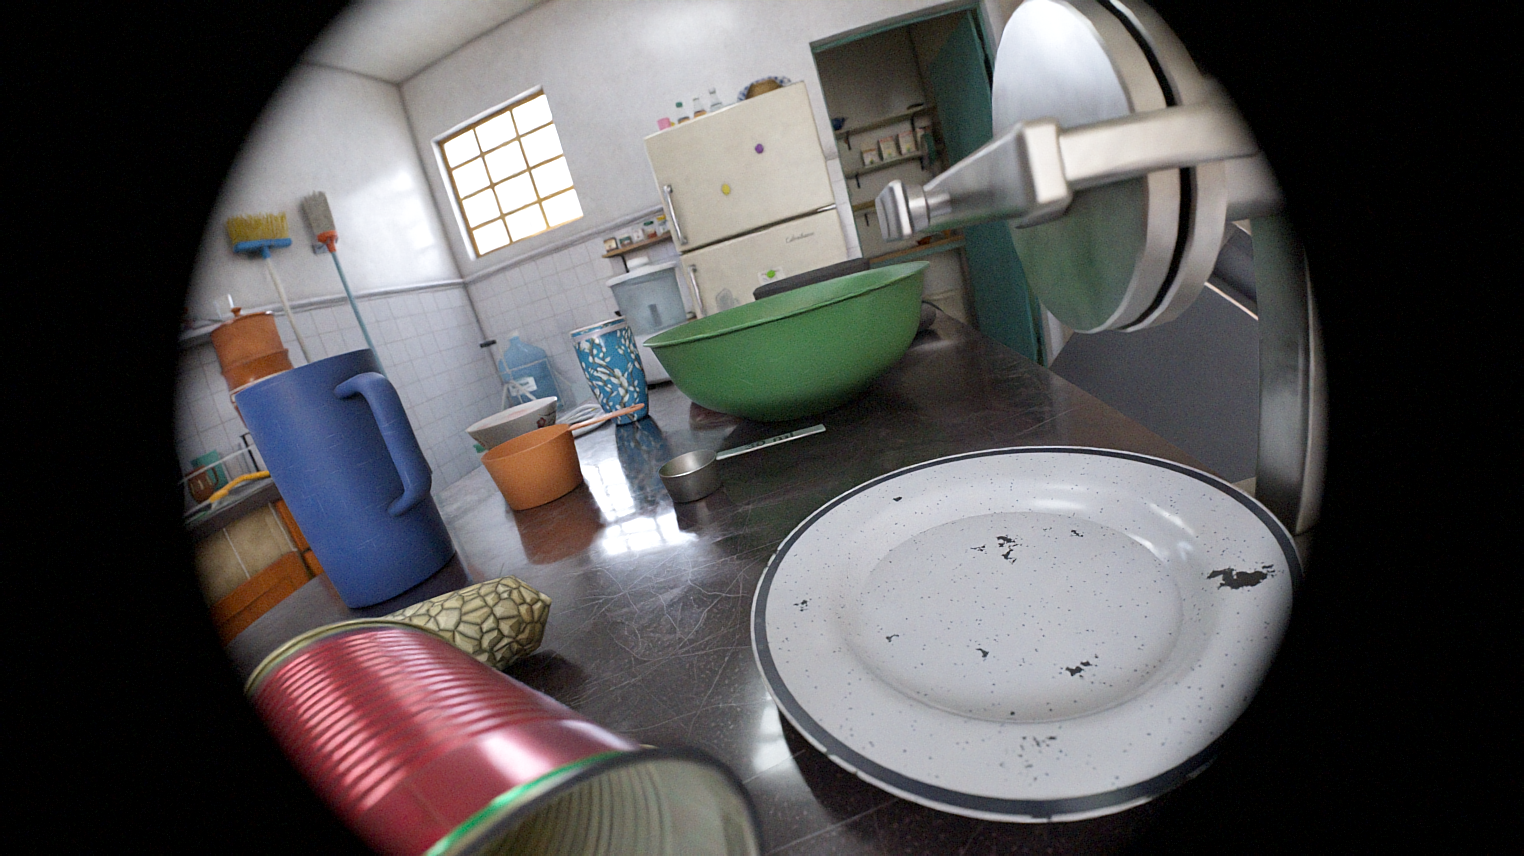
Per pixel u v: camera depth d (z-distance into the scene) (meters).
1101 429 0.293
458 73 2.512
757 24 2.257
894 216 0.134
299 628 0.334
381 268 2.321
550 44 2.408
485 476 0.630
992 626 0.173
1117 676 0.137
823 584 0.209
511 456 0.436
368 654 0.110
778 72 2.316
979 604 0.186
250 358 1.317
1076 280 0.143
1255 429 0.581
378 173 2.375
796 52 2.275
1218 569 0.145
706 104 2.409
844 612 0.198
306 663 0.107
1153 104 0.092
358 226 2.215
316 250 1.962
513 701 0.094
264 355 1.351
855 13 2.180
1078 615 0.164
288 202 1.849
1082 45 0.102
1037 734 0.118
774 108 1.741
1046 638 0.160
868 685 0.152
